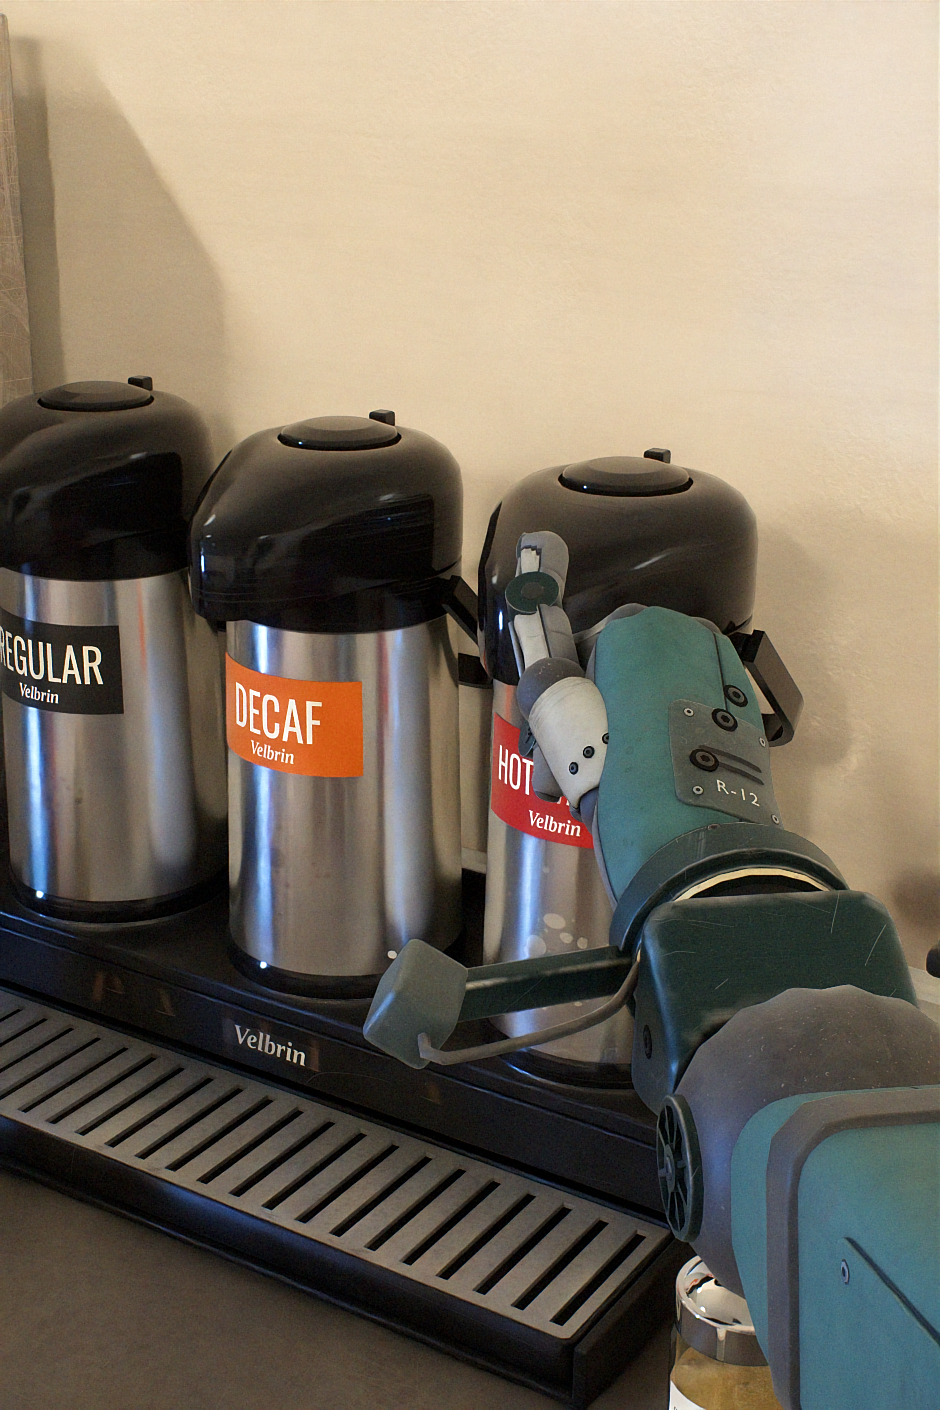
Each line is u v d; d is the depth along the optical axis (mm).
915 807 1180
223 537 1034
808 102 1094
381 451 1082
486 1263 1016
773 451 1164
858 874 1214
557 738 574
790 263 1126
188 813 1247
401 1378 987
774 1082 427
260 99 1288
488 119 1203
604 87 1157
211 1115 1145
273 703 1108
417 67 1219
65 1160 1119
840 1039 429
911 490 1126
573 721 572
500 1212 1058
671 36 1126
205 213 1338
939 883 1186
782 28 1091
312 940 1145
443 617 1119
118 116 1354
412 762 1124
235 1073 1191
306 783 1115
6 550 1132
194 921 1256
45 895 1251
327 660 1090
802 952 486
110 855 1232
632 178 1163
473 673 1212
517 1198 1070
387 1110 1136
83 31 1349
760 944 486
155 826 1234
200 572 1044
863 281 1106
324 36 1248
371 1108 1143
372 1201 1104
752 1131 405
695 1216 433
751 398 1162
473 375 1260
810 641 1186
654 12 1127
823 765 1205
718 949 484
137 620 1190
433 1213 1056
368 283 1283
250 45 1280
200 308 1363
